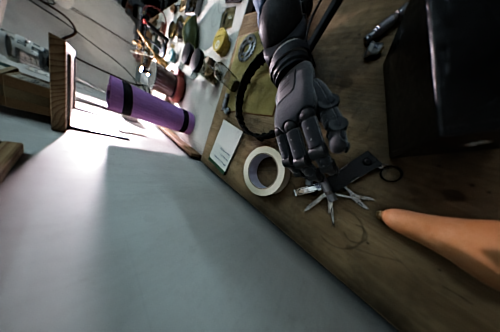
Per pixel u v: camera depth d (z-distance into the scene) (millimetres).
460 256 124
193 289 130
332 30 233
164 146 488
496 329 136
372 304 193
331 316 166
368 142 200
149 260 136
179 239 172
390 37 188
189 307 117
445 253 133
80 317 89
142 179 253
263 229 276
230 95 391
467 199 148
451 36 94
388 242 185
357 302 206
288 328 135
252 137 338
